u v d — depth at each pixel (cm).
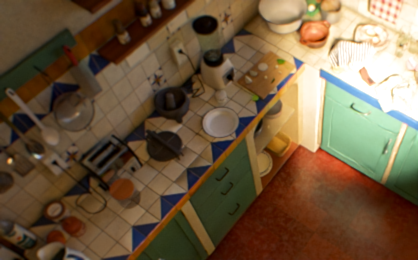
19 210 181.7
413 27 250.5
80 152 195.0
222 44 248.1
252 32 256.3
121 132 211.9
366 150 281.2
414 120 227.7
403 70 245.1
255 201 302.9
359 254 285.9
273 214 298.4
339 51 238.9
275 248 286.2
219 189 234.9
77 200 198.5
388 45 254.5
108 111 197.0
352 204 304.1
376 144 268.8
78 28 162.1
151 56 203.0
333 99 259.0
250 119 224.7
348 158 302.5
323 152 324.9
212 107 227.8
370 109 244.4
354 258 284.5
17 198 177.6
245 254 283.6
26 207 184.1
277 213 298.8
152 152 208.5
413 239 292.4
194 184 205.0
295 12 264.4
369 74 242.8
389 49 252.9
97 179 190.5
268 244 287.4
